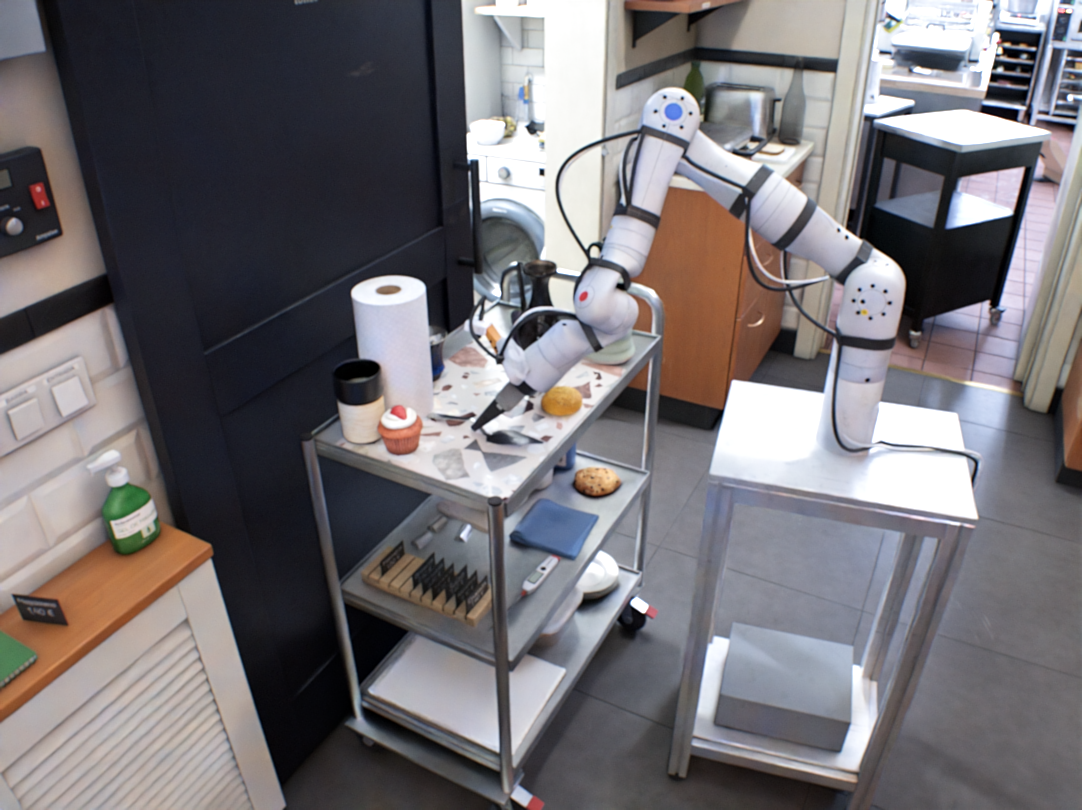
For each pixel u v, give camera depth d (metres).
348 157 1.501
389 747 1.712
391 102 1.569
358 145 1.517
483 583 1.554
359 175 1.541
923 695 1.973
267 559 1.569
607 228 2.768
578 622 1.955
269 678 1.641
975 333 3.708
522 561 1.682
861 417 1.365
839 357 1.303
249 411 1.435
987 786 1.744
